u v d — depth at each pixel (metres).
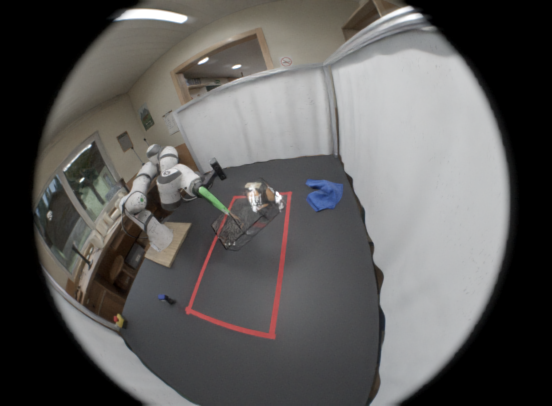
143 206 0.569
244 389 0.191
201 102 0.958
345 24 0.475
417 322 0.127
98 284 0.548
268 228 0.714
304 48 0.861
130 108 1.297
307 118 0.968
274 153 1.229
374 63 0.216
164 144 1.813
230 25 0.695
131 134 1.454
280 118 1.001
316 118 0.960
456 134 0.076
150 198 1.869
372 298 0.356
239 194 0.988
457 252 0.085
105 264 0.956
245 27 0.725
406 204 0.262
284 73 0.761
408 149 0.227
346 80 0.505
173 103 1.365
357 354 0.227
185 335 0.364
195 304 0.478
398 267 0.292
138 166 1.674
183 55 0.915
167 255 0.694
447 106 0.072
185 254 0.699
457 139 0.076
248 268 0.576
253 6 0.504
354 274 0.445
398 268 0.289
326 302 0.404
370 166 0.512
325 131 0.999
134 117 1.429
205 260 0.647
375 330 0.267
